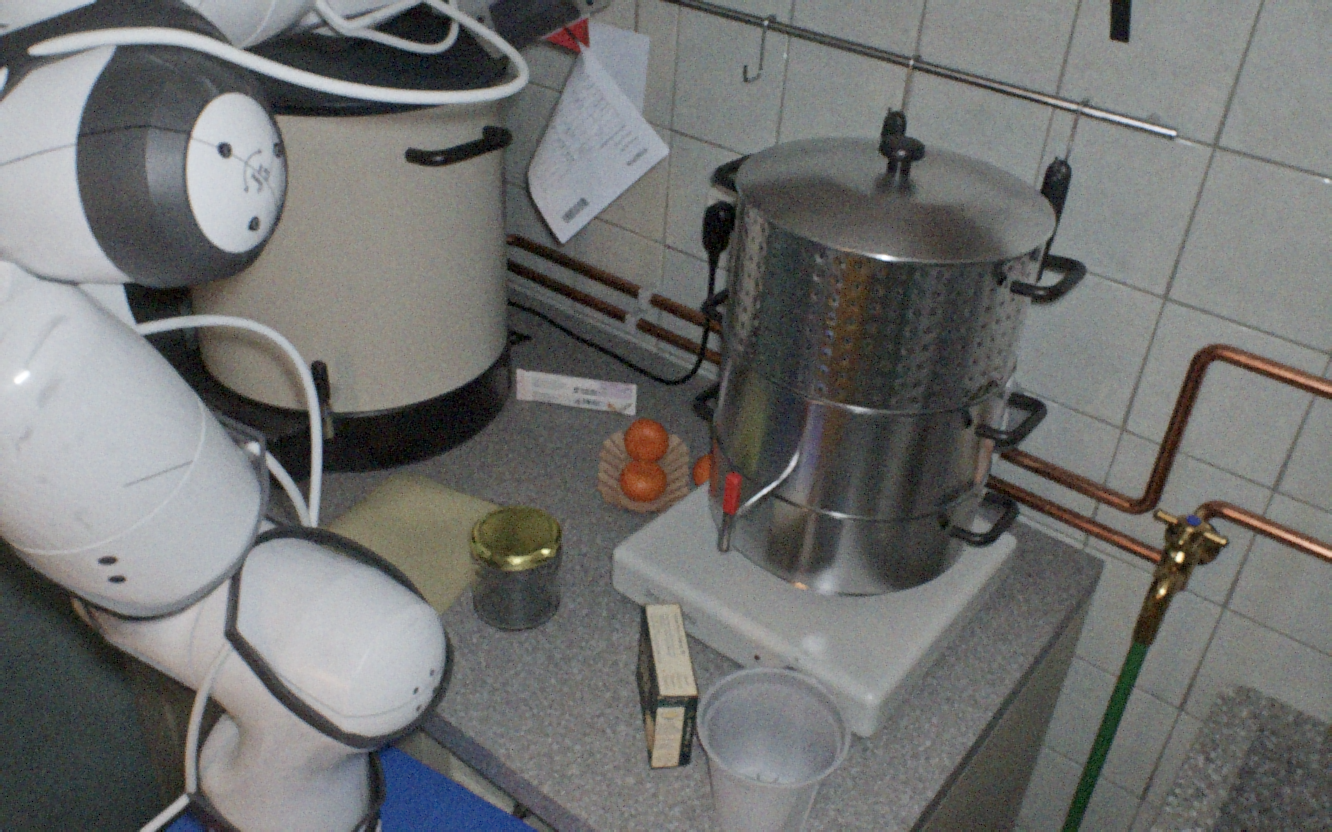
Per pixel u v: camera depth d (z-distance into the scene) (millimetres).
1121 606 1264
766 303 924
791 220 881
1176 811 1059
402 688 668
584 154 1071
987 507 1319
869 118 1218
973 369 920
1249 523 1111
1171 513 1184
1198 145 1028
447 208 1166
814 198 901
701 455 1358
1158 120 1037
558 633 1088
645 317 1532
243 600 673
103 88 458
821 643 1007
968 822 1167
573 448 1348
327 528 1153
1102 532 1215
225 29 571
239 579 667
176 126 460
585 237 1549
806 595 1058
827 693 917
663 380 1478
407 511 1205
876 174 934
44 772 1581
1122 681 1137
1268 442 1094
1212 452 1132
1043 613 1172
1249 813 1215
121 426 515
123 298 553
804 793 867
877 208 885
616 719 1005
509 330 1406
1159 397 1143
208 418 586
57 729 1571
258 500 624
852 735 1013
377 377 1212
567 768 956
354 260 1135
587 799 932
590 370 1501
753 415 981
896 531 989
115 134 453
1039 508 1249
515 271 1626
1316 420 1059
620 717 1008
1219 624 1201
